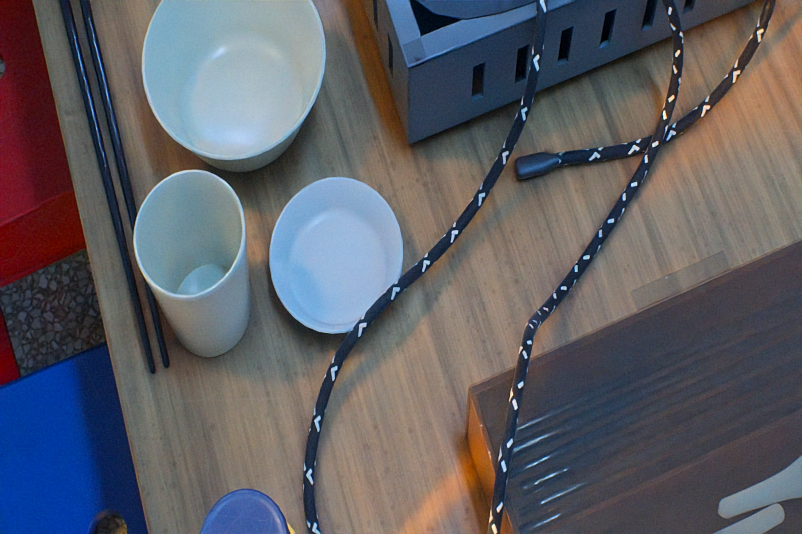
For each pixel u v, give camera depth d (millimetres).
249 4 843
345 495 762
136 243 724
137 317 797
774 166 836
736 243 818
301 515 758
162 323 800
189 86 844
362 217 816
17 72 1190
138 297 802
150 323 800
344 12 877
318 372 788
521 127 791
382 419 778
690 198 829
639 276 810
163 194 743
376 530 755
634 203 827
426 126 820
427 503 760
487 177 803
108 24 874
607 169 836
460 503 760
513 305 803
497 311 802
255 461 769
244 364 790
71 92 856
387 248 805
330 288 802
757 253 815
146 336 793
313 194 809
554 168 836
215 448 772
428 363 790
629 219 824
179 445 773
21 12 1212
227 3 841
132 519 1047
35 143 1165
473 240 819
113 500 1052
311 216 815
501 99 831
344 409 780
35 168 1156
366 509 759
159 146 842
